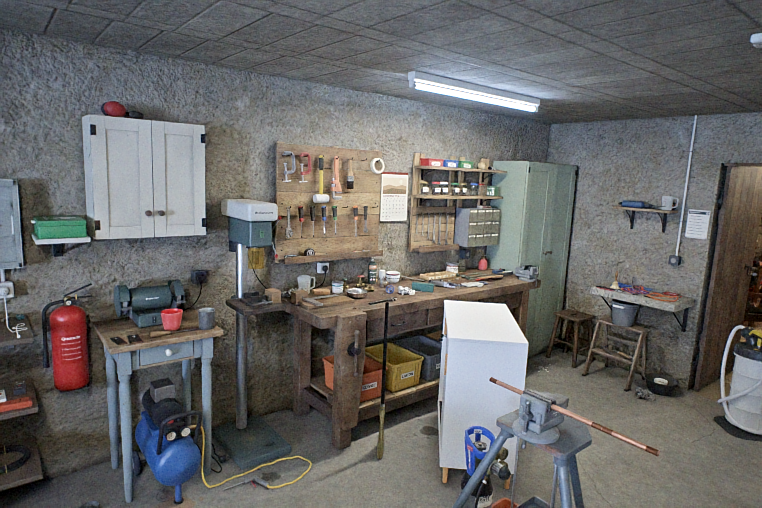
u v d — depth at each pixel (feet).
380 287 11.894
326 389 11.035
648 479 9.471
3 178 7.665
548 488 9.054
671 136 13.615
